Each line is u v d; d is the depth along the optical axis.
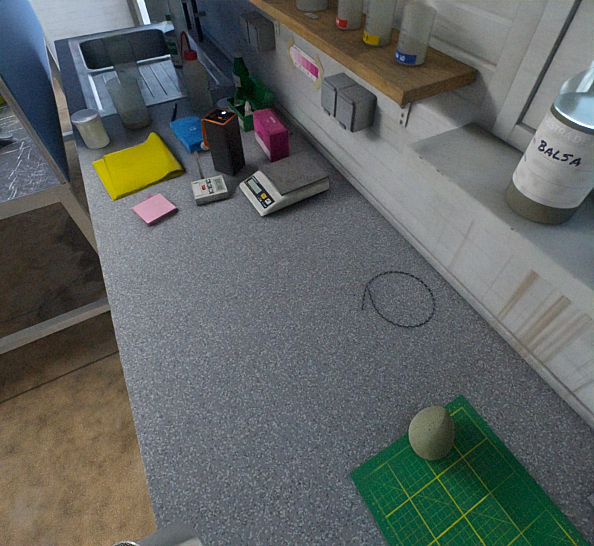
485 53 0.461
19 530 1.184
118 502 1.231
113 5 3.268
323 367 0.591
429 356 0.601
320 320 0.648
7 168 1.116
